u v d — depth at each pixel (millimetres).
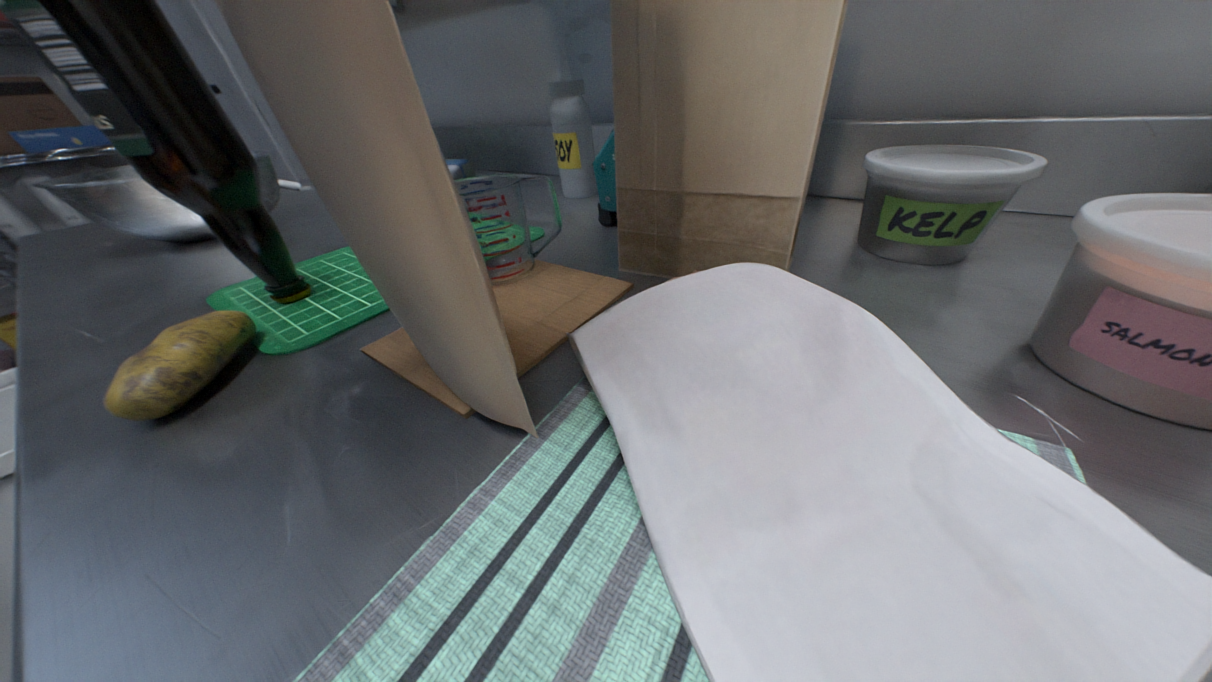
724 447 137
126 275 431
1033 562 116
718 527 127
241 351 275
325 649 118
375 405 216
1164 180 329
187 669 119
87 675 119
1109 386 177
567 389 215
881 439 149
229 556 148
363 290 343
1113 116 328
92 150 1794
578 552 137
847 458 142
